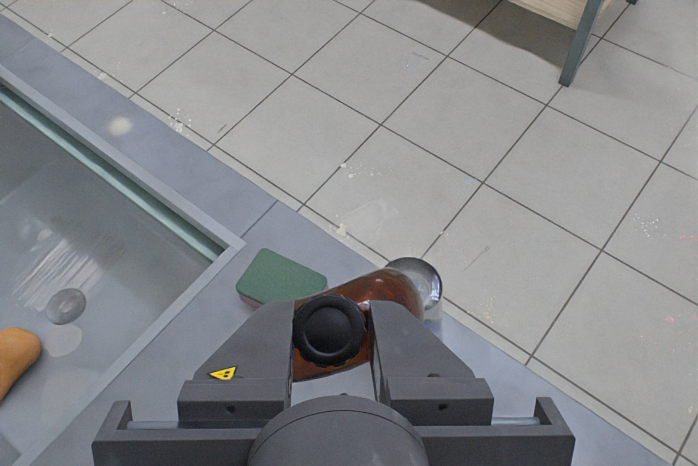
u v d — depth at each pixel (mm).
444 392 196
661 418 1475
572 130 1941
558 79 2056
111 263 1017
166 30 2279
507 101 2016
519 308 1638
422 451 176
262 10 2310
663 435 1455
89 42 2265
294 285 694
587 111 1978
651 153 1880
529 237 1748
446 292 1673
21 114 938
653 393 1506
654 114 1958
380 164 1908
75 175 1117
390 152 1931
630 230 1744
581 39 1860
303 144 1965
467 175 1870
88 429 654
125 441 179
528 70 2084
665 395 1502
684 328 1588
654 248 1711
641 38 2136
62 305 981
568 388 1522
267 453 165
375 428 166
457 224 1782
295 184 1885
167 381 676
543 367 1553
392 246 1755
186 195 805
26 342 893
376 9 2281
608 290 1653
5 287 1004
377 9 2281
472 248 1739
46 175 1120
